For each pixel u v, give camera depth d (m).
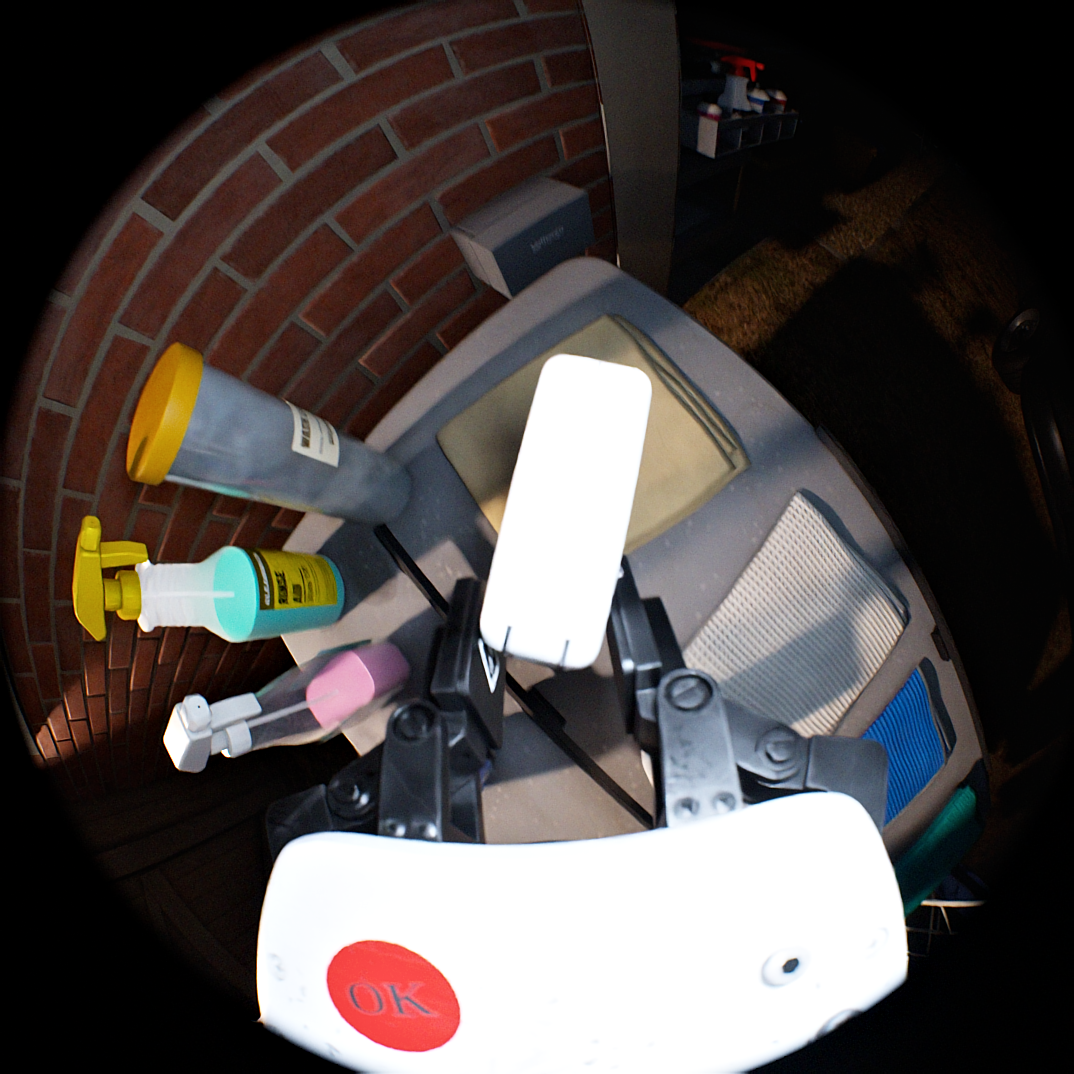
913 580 0.276
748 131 0.381
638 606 0.083
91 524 0.095
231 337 0.283
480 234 0.376
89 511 0.206
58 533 0.155
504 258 0.395
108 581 0.123
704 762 0.052
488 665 0.092
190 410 0.121
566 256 0.459
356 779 0.061
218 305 0.236
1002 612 0.731
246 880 0.642
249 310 0.277
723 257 1.066
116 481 0.237
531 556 0.082
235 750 0.159
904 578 0.279
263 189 0.164
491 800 0.337
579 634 0.081
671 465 0.327
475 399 0.370
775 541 0.306
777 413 0.317
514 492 0.085
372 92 0.131
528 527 0.083
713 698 0.063
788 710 0.289
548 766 0.331
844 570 0.288
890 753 0.253
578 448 0.084
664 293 0.940
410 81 0.139
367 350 0.482
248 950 0.338
